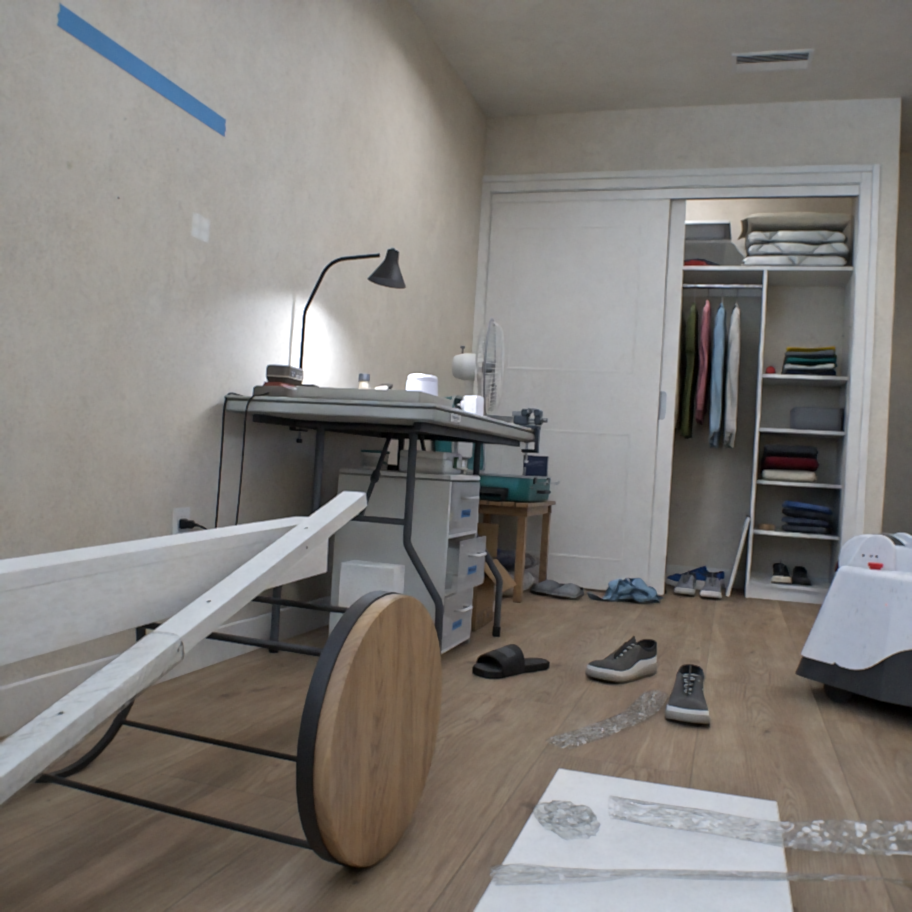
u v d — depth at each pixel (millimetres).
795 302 4830
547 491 4089
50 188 1747
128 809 1400
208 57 2231
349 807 1170
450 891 1203
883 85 3908
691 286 4698
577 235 4478
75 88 1792
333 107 2923
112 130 1909
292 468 2803
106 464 1962
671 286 4372
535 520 4500
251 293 2506
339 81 2953
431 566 2643
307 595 2954
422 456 2729
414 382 2801
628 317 4388
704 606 4109
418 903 1163
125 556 1212
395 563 2678
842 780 1752
